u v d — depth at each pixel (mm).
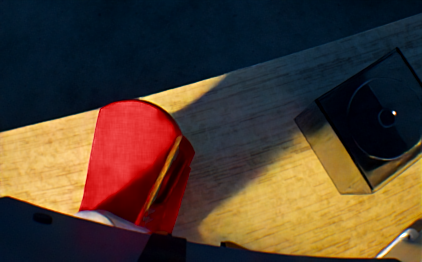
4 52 1353
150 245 106
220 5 1440
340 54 379
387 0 1464
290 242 314
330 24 1422
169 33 1397
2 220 98
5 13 1409
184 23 1412
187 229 318
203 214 323
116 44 1377
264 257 120
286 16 1430
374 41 385
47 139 342
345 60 377
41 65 1340
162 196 303
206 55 1371
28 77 1322
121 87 1322
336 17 1433
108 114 225
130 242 112
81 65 1345
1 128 1250
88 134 346
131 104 228
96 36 1386
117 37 1387
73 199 323
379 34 388
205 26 1409
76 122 349
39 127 346
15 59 1345
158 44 1381
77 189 327
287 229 319
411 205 325
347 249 311
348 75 372
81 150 340
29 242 89
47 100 1295
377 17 1437
